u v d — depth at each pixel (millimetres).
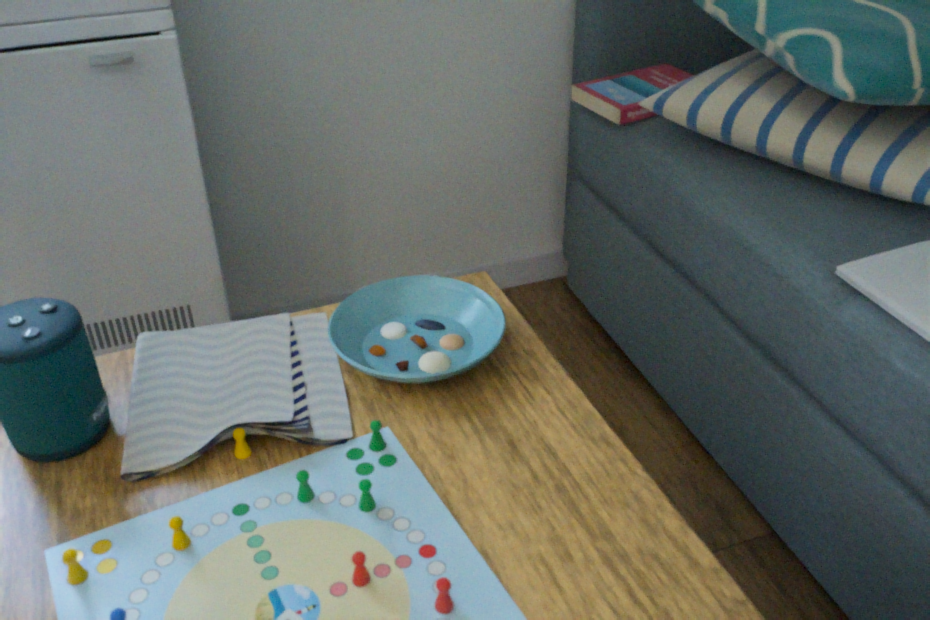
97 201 1163
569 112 1576
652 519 643
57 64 1062
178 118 1142
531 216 1665
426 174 1545
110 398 764
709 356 1207
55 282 1201
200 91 1344
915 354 867
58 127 1099
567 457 696
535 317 1637
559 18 1477
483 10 1426
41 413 669
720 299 1145
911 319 873
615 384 1474
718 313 1179
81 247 1188
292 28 1341
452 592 590
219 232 1473
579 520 643
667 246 1245
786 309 1019
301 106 1408
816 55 996
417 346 810
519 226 1667
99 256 1202
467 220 1622
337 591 592
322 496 663
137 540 631
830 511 1025
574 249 1561
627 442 1360
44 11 1039
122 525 643
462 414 740
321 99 1413
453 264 1662
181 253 1240
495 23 1444
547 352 808
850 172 1053
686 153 1229
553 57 1510
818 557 1064
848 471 980
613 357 1535
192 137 1161
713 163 1199
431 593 590
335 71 1397
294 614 559
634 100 1323
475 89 1493
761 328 1072
